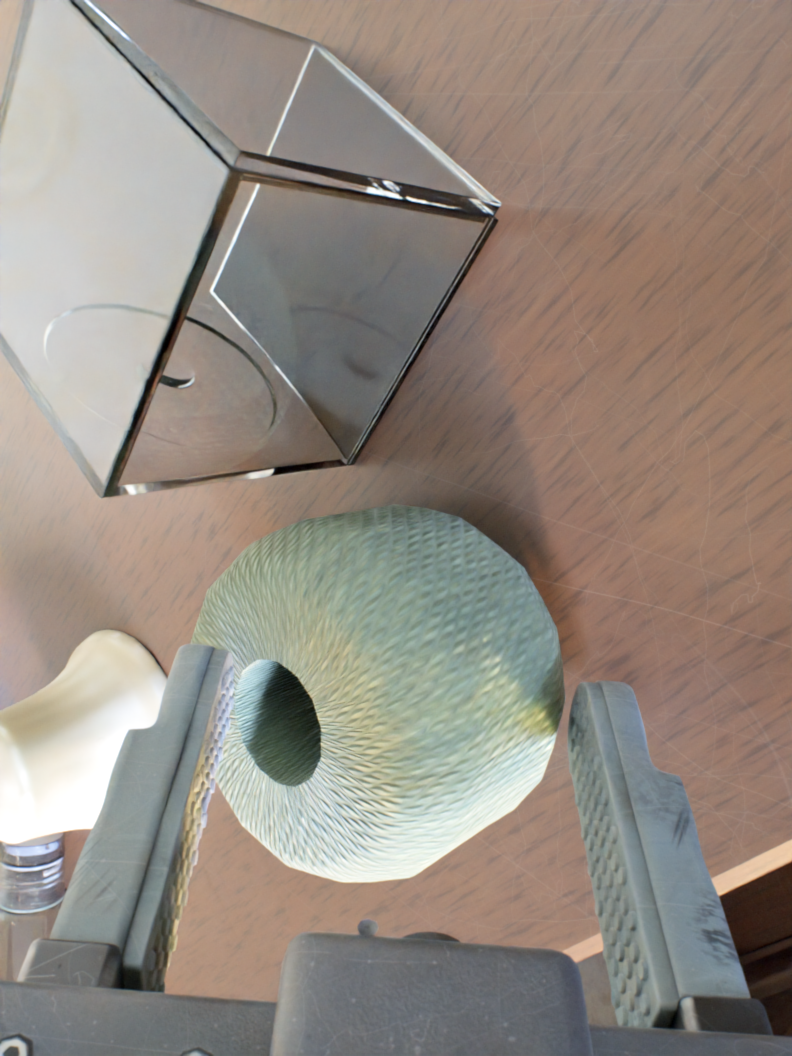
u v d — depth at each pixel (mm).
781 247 167
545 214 199
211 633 202
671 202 180
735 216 172
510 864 232
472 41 204
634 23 179
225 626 198
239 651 195
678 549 190
